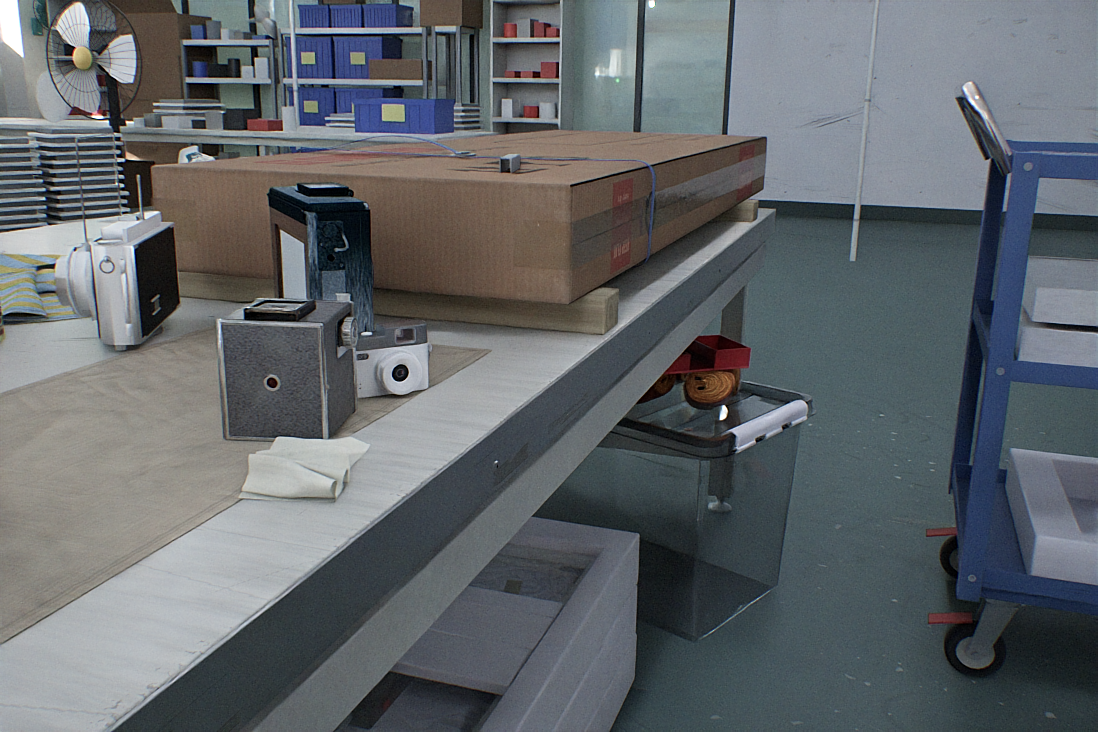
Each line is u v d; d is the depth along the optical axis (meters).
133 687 0.426
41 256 1.335
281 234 0.980
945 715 1.638
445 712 1.252
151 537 0.566
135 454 0.692
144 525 0.582
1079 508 1.927
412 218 1.040
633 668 1.703
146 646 0.458
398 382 0.827
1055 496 1.787
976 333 2.041
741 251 1.851
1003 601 1.683
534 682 1.233
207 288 1.203
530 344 1.018
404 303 1.124
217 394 0.832
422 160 1.287
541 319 1.077
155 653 0.452
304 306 0.716
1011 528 1.869
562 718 1.316
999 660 1.719
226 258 1.128
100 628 0.472
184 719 0.442
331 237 0.854
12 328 1.050
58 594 0.501
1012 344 1.541
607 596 1.488
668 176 1.360
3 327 0.999
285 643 0.513
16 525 0.579
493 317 1.094
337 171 1.085
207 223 1.125
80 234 1.720
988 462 1.594
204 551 0.552
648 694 1.682
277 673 0.509
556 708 1.287
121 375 0.882
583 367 0.966
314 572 0.533
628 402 1.213
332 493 0.620
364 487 0.645
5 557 0.540
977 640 1.718
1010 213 1.498
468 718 1.241
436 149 1.519
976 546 1.632
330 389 0.720
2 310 1.086
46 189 4.991
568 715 1.338
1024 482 1.851
